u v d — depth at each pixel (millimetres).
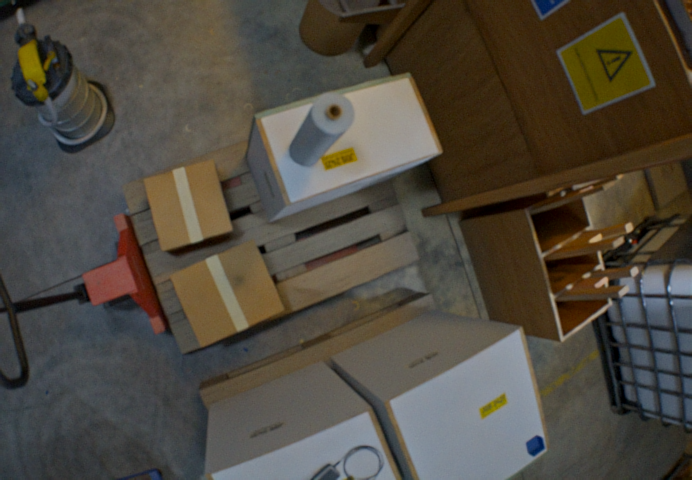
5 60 1790
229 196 1934
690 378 1812
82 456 1773
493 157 1711
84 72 1918
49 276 1819
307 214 2016
